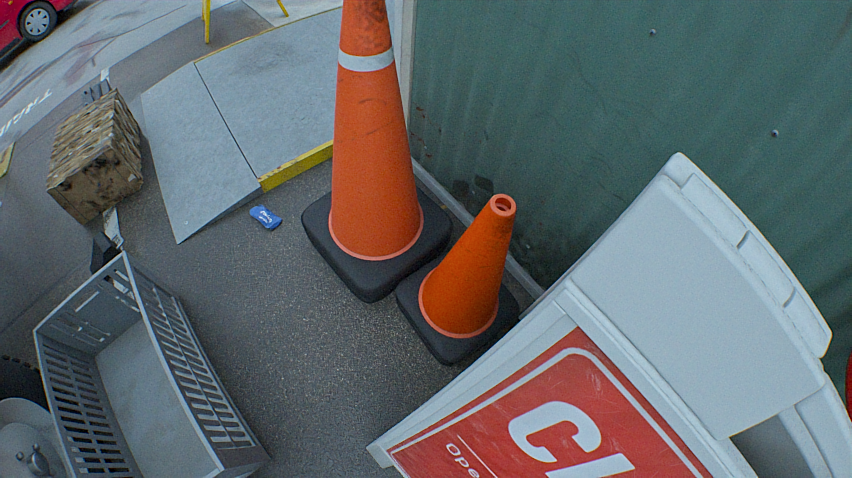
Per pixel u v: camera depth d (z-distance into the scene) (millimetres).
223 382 819
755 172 340
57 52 2035
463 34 688
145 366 799
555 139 652
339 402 821
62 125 1008
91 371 729
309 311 943
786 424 153
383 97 579
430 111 962
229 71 1485
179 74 1510
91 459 563
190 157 1202
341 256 930
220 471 486
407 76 951
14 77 1931
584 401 230
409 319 914
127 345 822
